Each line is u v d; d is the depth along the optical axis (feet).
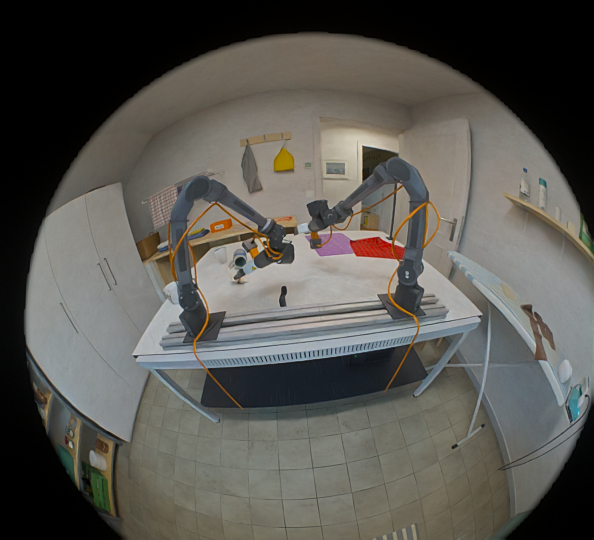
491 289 1.867
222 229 4.916
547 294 1.192
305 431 3.285
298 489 2.353
